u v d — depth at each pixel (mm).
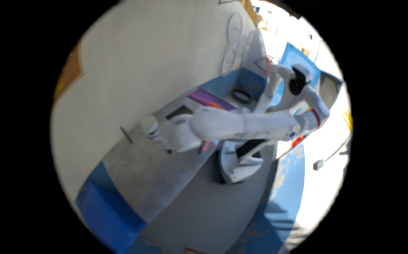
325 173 248
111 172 407
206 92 1043
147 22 228
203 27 535
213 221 910
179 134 261
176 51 562
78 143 220
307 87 250
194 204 1052
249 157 893
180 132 261
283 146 1881
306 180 498
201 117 252
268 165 1533
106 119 398
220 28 673
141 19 184
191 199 1092
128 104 510
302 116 238
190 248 559
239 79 2747
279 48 1321
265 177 1379
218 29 669
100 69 216
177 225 815
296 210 353
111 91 351
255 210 1007
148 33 297
